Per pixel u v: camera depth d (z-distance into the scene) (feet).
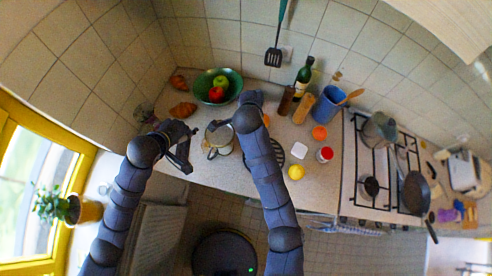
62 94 0.838
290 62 2.079
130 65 1.547
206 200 4.652
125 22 1.193
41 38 0.463
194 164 2.008
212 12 1.536
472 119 1.505
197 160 2.028
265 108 2.371
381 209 1.881
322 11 1.290
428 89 1.580
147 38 1.626
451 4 0.294
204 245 3.484
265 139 1.077
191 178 1.946
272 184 1.092
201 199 4.654
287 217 1.111
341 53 1.703
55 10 0.454
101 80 1.222
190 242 4.203
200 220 4.444
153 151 0.924
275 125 2.287
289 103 2.057
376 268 4.232
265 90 2.491
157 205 2.547
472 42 0.359
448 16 0.352
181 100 2.317
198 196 4.668
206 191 4.740
